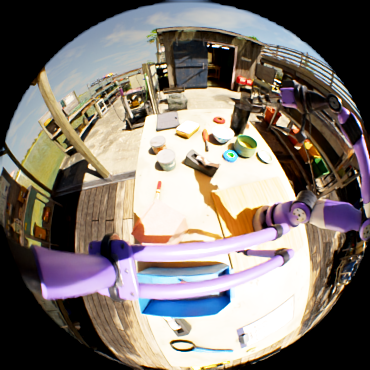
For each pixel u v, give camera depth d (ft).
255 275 0.303
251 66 7.320
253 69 7.671
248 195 1.480
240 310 0.792
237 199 1.464
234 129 1.932
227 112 2.606
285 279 0.882
